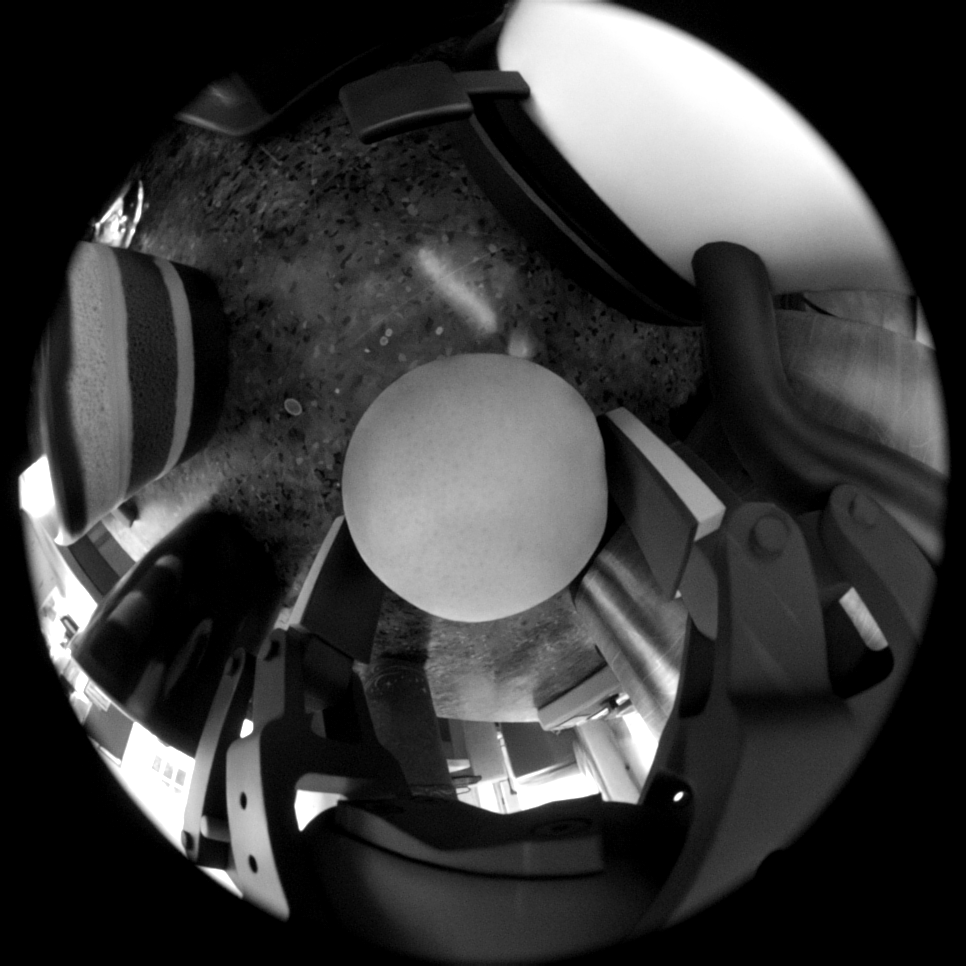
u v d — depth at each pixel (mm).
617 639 92
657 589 84
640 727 951
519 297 82
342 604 52
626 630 89
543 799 1007
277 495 89
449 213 64
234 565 74
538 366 50
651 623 79
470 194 62
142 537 69
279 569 102
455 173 57
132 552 68
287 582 106
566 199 52
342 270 65
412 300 75
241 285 54
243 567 78
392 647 140
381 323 76
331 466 91
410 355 83
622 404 108
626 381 104
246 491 84
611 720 1527
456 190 60
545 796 1020
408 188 56
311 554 103
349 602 55
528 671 188
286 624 117
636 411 111
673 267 55
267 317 63
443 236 68
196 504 78
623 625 91
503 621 148
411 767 79
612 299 80
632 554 102
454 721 384
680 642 65
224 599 61
